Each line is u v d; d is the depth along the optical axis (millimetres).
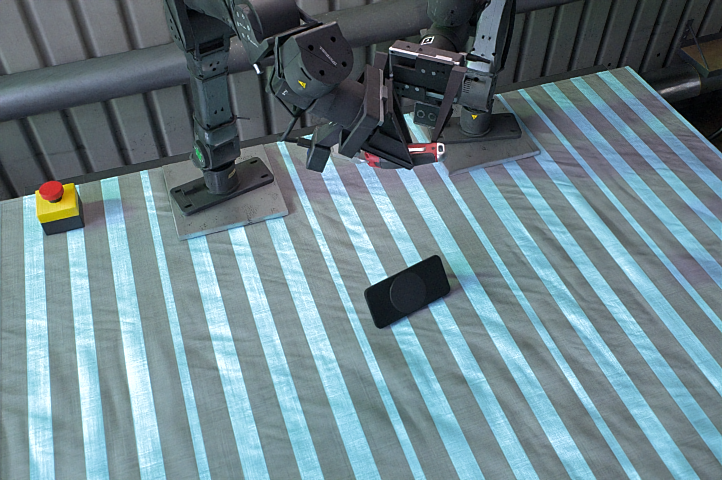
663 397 1034
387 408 1022
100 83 1755
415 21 1966
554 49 2462
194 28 981
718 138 2833
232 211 1279
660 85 2569
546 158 1399
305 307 1147
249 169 1342
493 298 1159
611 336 1108
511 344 1098
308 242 1245
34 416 1013
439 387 1045
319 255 1224
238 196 1306
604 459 969
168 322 1126
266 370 1065
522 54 2436
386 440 988
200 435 993
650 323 1125
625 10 2453
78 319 1130
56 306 1148
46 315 1136
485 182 1351
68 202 1236
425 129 1441
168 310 1143
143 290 1171
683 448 980
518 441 987
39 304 1151
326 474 954
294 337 1107
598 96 1540
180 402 1028
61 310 1143
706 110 2959
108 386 1047
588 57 2551
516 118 1487
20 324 1124
